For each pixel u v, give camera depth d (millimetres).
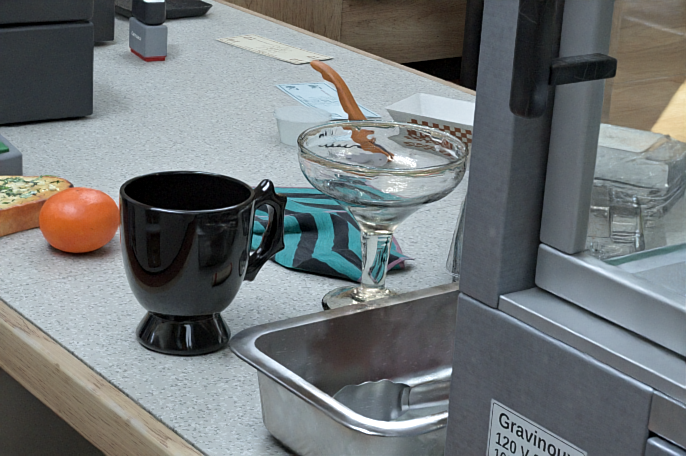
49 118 1716
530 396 821
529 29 733
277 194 1214
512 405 833
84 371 1137
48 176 1468
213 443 1045
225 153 1654
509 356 830
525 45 736
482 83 815
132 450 1075
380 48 5465
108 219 1342
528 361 818
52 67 1699
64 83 1712
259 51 2088
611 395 774
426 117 1693
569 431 801
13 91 1683
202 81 1926
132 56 2023
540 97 743
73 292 1274
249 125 1758
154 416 1082
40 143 1648
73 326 1211
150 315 1184
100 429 1109
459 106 1762
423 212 1514
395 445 951
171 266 1134
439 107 1771
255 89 1906
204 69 1982
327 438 985
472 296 847
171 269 1135
